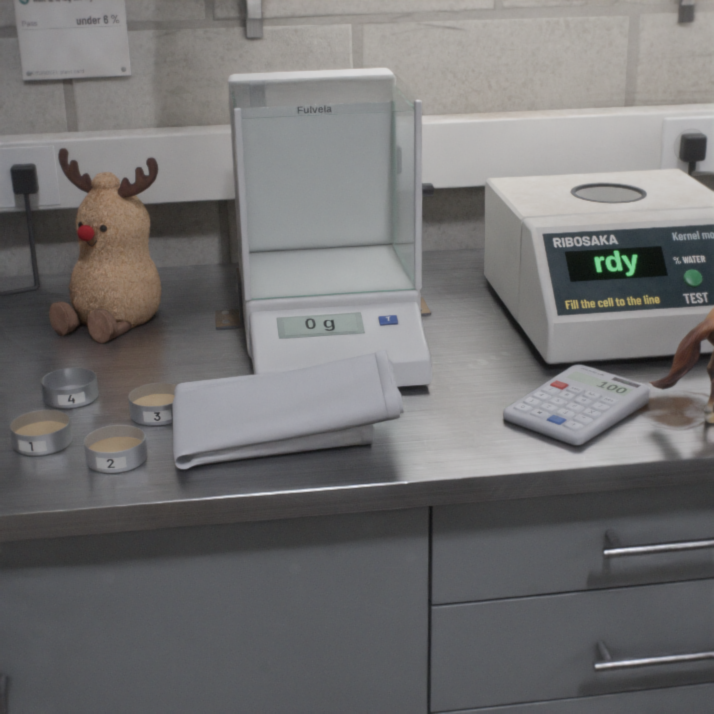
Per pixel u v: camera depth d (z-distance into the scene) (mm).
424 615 1270
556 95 1750
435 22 1684
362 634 1269
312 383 1226
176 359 1443
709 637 1336
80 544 1180
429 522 1248
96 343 1495
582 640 1313
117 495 1141
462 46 1703
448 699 1319
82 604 1207
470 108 1740
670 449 1208
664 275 1400
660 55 1747
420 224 1376
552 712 1348
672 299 1390
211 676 1264
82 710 1258
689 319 1387
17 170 1610
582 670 1329
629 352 1393
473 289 1653
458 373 1391
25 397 1350
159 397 1320
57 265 1746
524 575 1267
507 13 1693
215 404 1228
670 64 1754
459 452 1210
